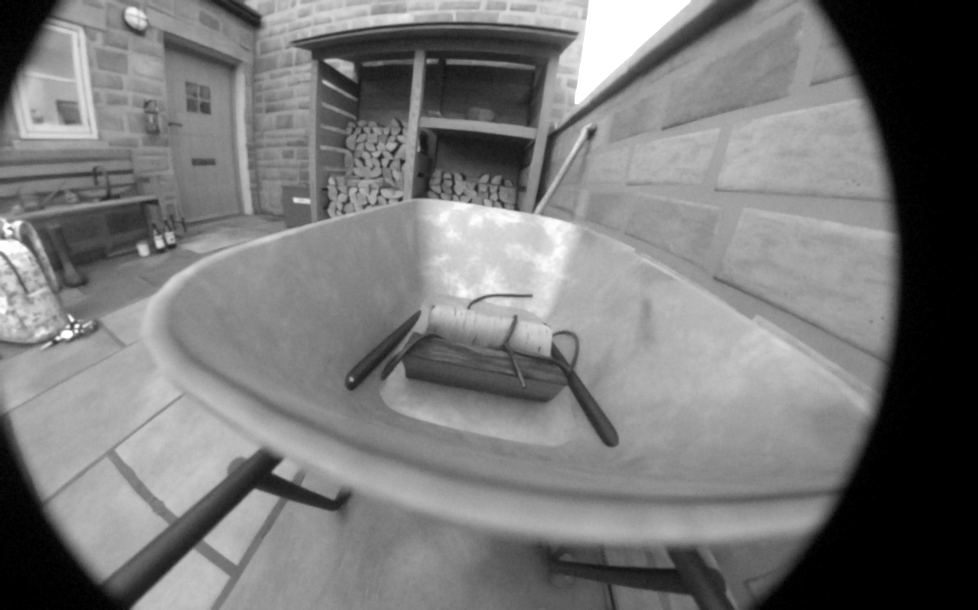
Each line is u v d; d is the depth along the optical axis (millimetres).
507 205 1964
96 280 890
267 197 2850
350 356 333
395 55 1744
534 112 1555
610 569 176
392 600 253
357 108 2127
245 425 61
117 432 356
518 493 57
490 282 692
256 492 367
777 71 165
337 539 328
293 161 2576
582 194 891
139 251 1241
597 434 269
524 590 272
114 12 856
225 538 275
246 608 197
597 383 333
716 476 100
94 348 532
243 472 149
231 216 2679
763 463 88
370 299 417
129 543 203
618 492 61
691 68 320
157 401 469
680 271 356
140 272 1074
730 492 54
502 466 108
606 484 80
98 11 767
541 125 1338
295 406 98
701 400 179
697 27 275
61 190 920
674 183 387
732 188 253
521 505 53
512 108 1873
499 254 734
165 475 328
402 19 1776
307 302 278
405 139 1942
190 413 476
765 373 135
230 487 134
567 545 338
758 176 210
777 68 164
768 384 128
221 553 253
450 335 436
